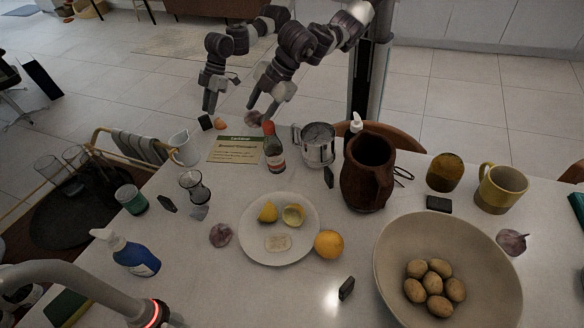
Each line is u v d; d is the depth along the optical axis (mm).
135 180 1019
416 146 946
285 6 1040
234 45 899
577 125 2048
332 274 601
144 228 727
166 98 2848
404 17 2861
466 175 742
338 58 3059
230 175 824
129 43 3922
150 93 2946
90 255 688
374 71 1425
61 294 595
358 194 632
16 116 2900
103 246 702
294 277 605
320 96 2610
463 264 564
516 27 2556
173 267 647
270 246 647
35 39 4423
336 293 574
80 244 836
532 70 2565
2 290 271
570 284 542
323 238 586
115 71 3375
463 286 528
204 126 963
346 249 636
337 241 574
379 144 638
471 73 2626
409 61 2876
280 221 695
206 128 972
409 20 2863
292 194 735
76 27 4613
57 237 878
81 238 867
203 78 872
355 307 553
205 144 928
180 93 2887
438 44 2968
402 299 540
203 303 586
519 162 1873
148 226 730
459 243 575
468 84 2515
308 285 591
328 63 3007
